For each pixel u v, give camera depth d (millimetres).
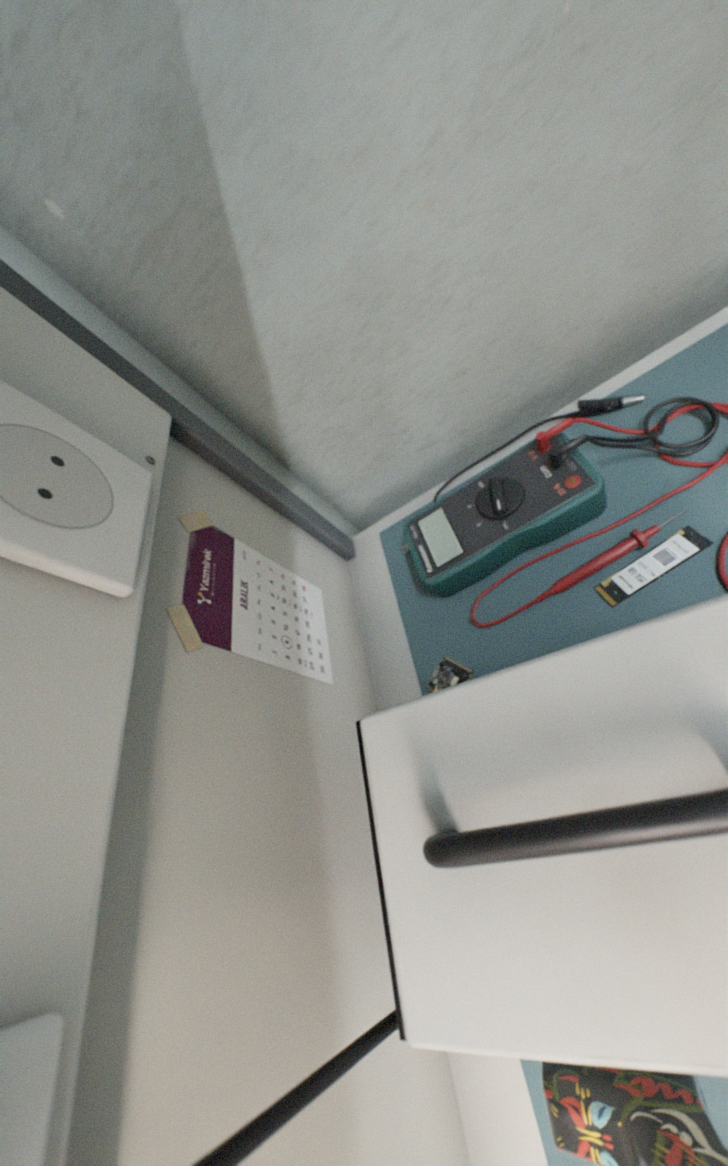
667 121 323
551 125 313
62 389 198
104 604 167
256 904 195
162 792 182
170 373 412
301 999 192
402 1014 155
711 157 348
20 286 228
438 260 377
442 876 165
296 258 356
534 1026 131
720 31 286
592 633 301
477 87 290
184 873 174
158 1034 142
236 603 283
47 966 106
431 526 380
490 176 333
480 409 527
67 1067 100
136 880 158
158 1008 145
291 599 344
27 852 113
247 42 255
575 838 117
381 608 431
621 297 437
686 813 105
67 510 162
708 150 343
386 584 440
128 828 164
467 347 453
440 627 378
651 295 441
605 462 345
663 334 484
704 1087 192
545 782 157
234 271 356
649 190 360
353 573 476
